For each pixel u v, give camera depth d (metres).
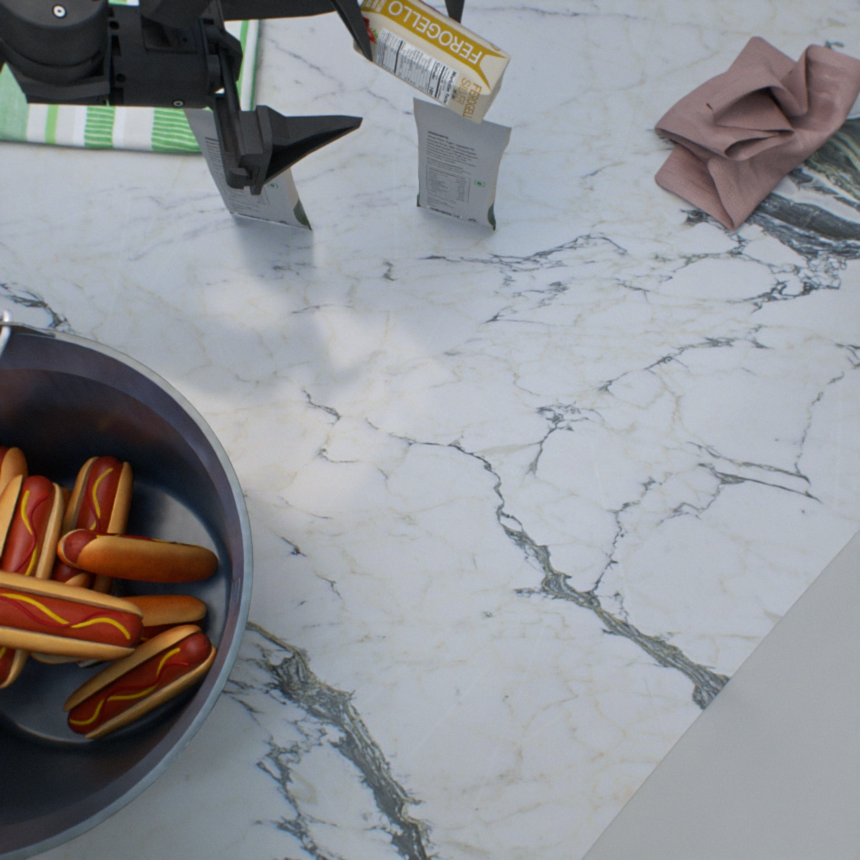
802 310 0.953
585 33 1.009
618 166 0.981
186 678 0.792
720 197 0.949
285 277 0.953
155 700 0.808
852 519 0.912
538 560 0.900
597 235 0.966
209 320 0.943
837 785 0.548
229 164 0.663
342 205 0.969
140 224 0.962
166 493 0.902
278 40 1.003
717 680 0.881
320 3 0.721
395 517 0.907
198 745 0.864
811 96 0.953
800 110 0.932
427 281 0.954
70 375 0.724
